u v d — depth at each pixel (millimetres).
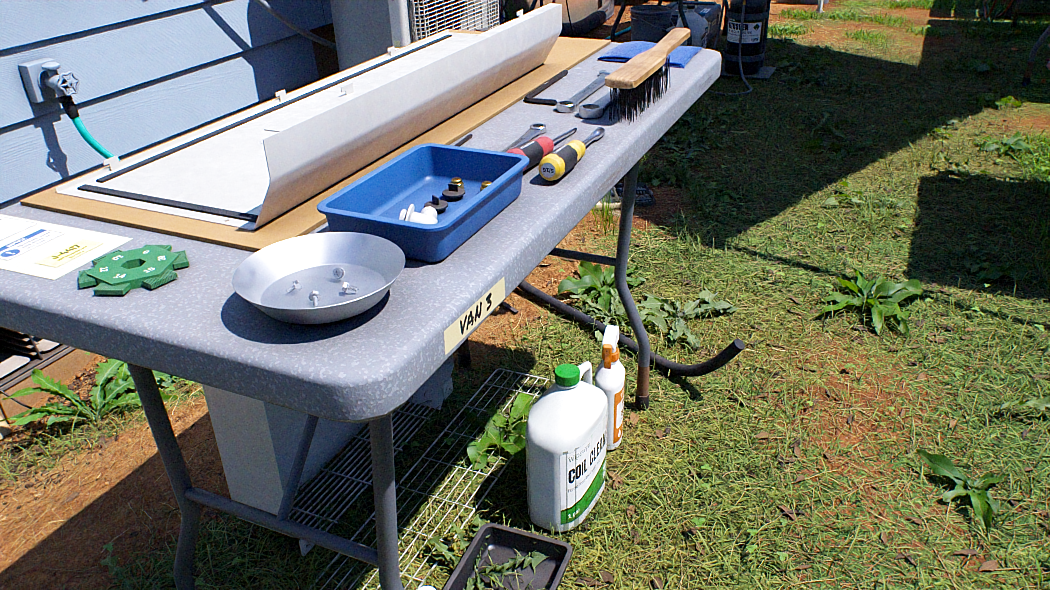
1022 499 1559
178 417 1965
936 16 5422
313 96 1348
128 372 2182
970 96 3772
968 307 2185
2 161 2139
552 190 985
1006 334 2033
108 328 747
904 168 3016
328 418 677
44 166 2243
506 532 1467
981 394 1848
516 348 2030
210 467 1711
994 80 4064
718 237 2594
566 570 1445
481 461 1678
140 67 2462
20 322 803
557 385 1455
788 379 1920
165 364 735
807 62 4421
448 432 1786
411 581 1433
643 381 1797
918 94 3838
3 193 2151
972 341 2042
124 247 878
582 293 2268
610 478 1646
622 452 1714
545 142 1070
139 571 1470
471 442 1704
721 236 2596
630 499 1589
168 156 1108
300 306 733
